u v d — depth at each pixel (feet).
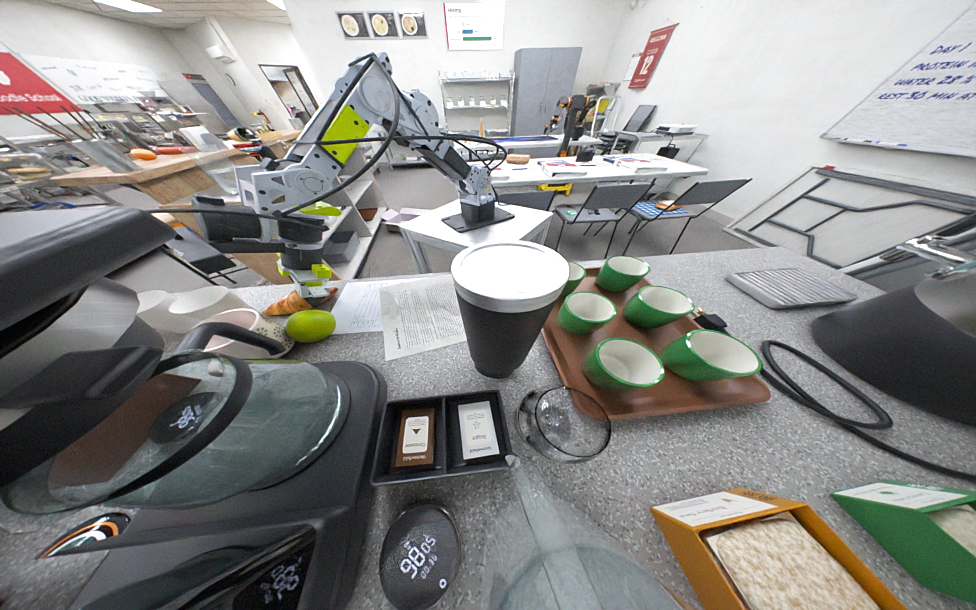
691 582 0.594
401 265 6.281
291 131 5.939
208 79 21.738
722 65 7.093
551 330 1.239
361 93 0.942
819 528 0.571
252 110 23.328
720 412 0.914
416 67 11.395
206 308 1.104
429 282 1.593
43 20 13.264
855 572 0.525
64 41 13.911
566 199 9.824
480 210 2.069
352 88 0.897
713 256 1.757
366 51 10.757
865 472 0.762
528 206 4.381
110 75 15.633
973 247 1.251
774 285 1.477
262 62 18.930
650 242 6.890
